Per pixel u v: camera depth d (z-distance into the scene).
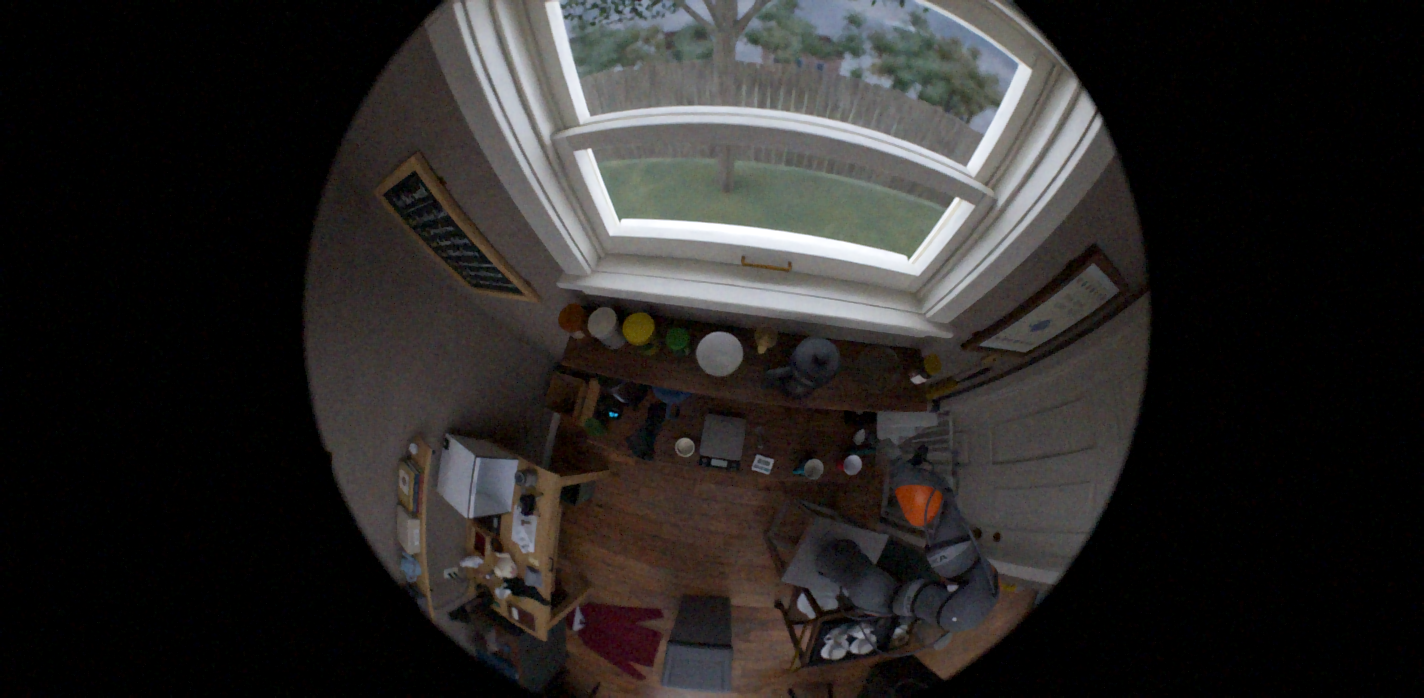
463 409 0.903
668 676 0.438
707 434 0.993
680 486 1.630
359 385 0.308
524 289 0.673
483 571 0.613
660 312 0.724
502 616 0.499
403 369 0.552
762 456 0.959
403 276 0.539
